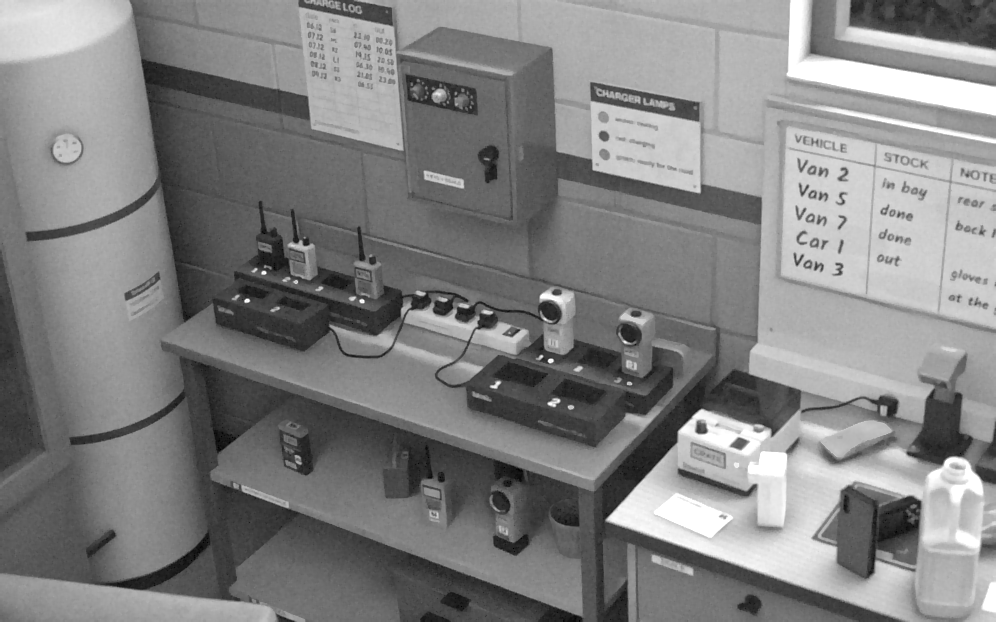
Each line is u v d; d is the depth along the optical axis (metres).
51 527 3.896
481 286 3.925
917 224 3.233
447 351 3.714
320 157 4.059
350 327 3.819
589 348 3.607
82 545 4.000
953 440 3.291
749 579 3.052
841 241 3.340
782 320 3.512
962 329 3.295
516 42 3.583
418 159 3.668
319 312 3.751
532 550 3.691
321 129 3.993
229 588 4.167
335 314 3.824
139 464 4.218
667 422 3.856
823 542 3.094
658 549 3.139
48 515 3.878
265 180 4.196
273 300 3.794
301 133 4.057
